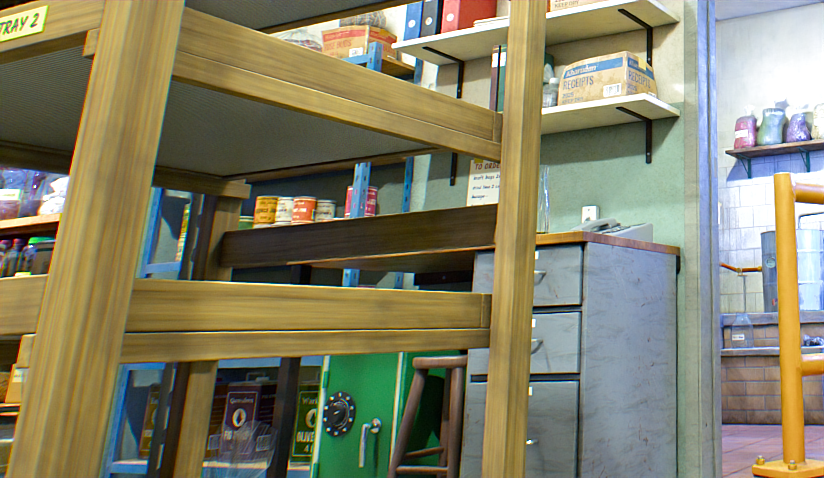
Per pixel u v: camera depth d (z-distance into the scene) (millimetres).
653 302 2505
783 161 5944
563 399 2129
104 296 577
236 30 732
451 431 2281
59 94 797
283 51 772
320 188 3395
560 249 2248
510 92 1050
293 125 935
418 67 3331
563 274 2224
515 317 970
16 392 3467
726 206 6021
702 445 2520
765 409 4609
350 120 827
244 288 706
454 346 915
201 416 1141
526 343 981
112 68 605
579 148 2967
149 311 634
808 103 5987
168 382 1164
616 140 2916
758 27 6303
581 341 2166
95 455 559
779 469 2870
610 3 2776
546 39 3066
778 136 5832
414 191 3203
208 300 677
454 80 3272
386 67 3268
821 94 5967
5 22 680
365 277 3185
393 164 3270
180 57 679
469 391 2241
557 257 2245
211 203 1205
